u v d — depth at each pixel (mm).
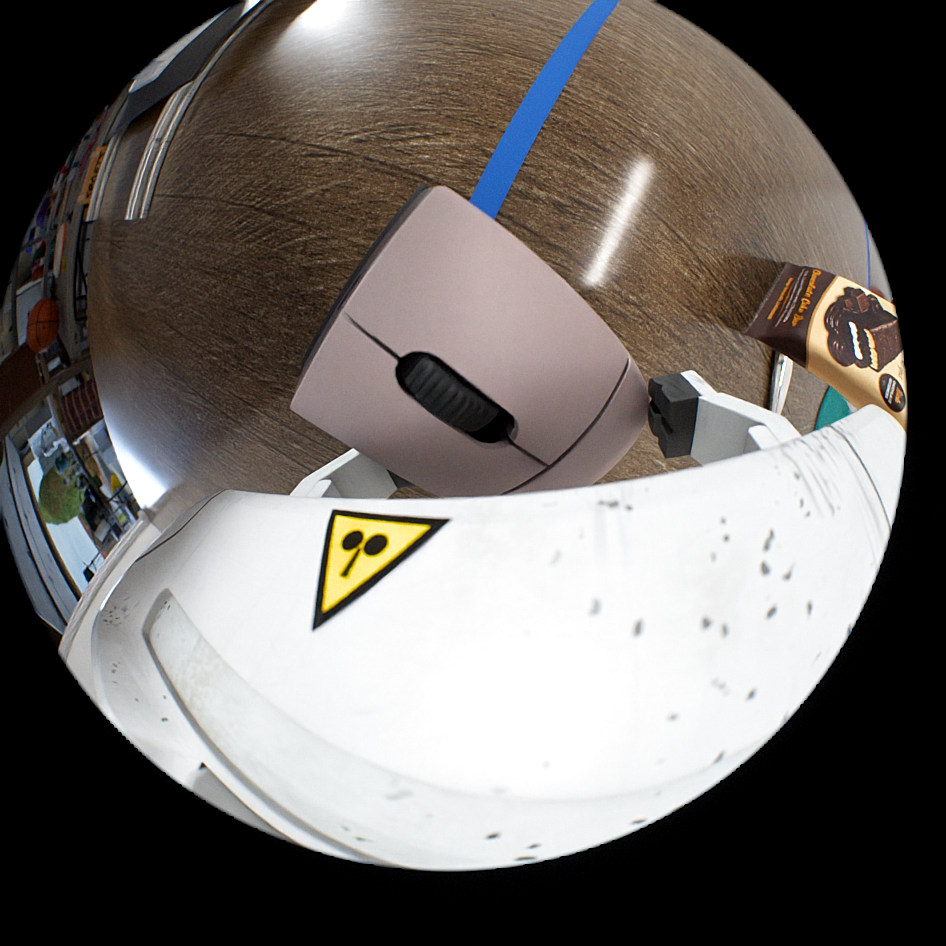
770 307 83
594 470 71
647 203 86
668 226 89
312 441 172
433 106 78
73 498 1952
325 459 177
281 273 124
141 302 138
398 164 95
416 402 52
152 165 69
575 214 97
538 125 78
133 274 125
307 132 85
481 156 90
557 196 95
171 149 72
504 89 70
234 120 73
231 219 109
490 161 91
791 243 59
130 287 131
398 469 67
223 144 82
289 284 127
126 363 173
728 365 112
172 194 95
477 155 90
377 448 61
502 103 74
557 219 100
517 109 75
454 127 84
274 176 98
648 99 53
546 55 52
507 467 60
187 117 58
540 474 64
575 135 78
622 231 96
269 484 201
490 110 77
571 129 76
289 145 89
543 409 52
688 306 105
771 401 108
